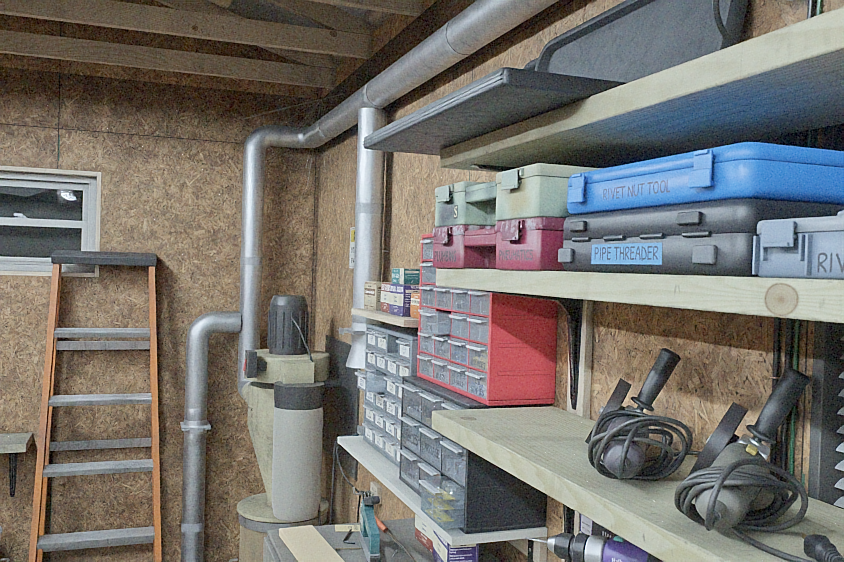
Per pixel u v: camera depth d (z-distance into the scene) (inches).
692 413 52.37
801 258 29.36
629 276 39.01
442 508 69.09
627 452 38.99
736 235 32.60
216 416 155.93
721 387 49.85
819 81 32.20
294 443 125.70
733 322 48.98
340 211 144.02
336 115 127.71
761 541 34.83
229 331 149.87
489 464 68.22
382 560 74.35
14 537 144.22
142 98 149.61
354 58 137.06
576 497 43.18
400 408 87.82
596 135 46.48
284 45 122.54
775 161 32.70
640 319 57.98
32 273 143.98
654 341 56.36
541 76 41.57
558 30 70.32
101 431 148.77
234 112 155.48
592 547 49.94
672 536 35.48
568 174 48.09
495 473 68.44
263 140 150.23
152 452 149.77
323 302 155.32
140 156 149.78
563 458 49.16
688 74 35.16
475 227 58.64
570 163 58.85
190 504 147.48
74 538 136.40
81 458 147.71
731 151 33.05
